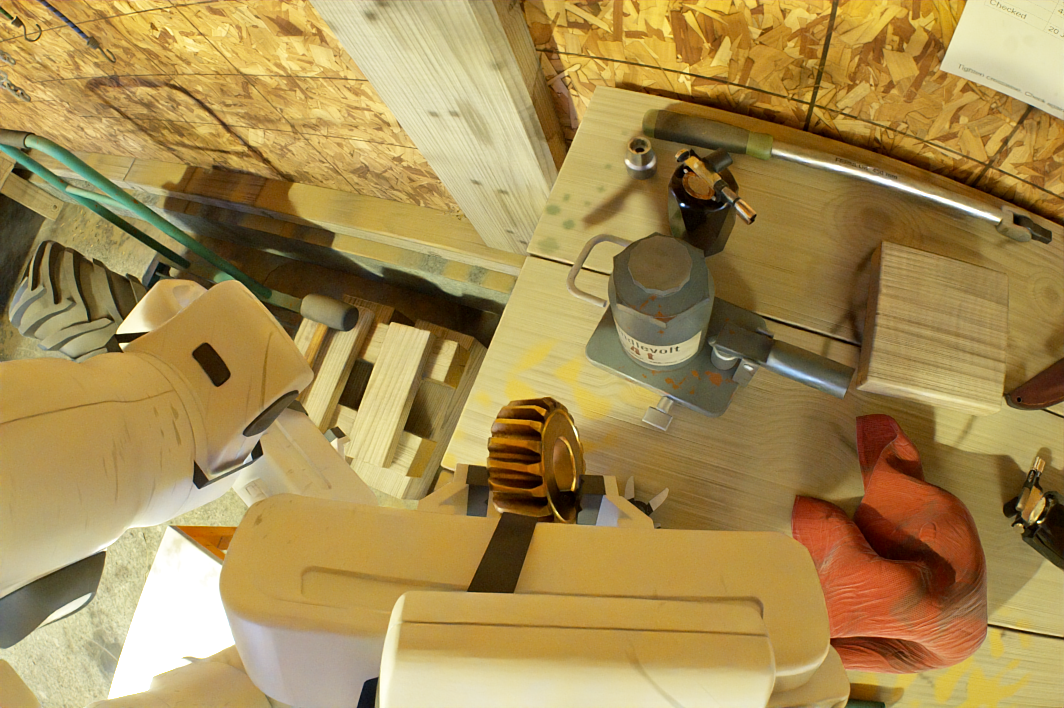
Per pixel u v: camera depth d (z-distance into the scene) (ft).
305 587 0.600
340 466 1.262
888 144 1.844
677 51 1.860
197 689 1.886
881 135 1.817
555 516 0.821
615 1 1.714
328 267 5.505
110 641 5.150
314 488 1.122
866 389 1.631
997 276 1.513
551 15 1.891
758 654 0.295
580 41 1.990
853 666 1.380
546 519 0.817
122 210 6.165
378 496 4.927
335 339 4.354
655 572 0.658
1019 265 1.615
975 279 1.531
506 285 4.317
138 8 2.401
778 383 1.733
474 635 0.298
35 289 3.465
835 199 1.823
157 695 1.717
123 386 0.759
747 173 1.911
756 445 1.705
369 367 4.716
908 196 1.767
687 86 2.036
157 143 4.604
